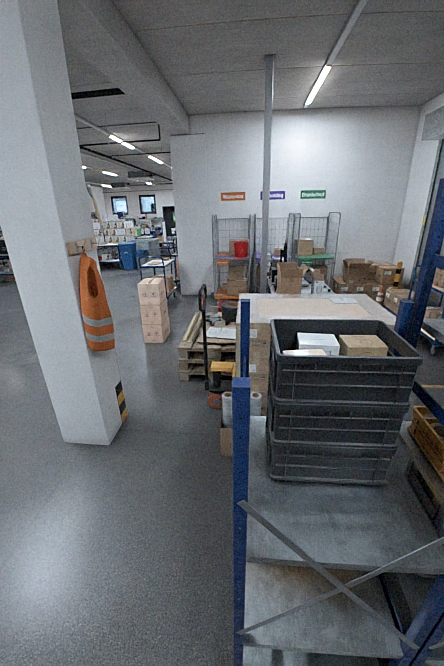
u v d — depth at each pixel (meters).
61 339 2.082
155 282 4.083
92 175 13.235
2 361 3.917
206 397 3.054
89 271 1.980
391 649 0.940
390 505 0.891
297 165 5.559
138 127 6.074
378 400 0.833
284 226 6.019
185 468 2.210
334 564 0.750
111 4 2.313
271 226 6.045
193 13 2.536
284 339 1.090
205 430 2.594
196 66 3.537
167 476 2.145
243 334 1.126
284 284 3.172
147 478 2.132
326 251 6.127
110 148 7.925
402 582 1.125
